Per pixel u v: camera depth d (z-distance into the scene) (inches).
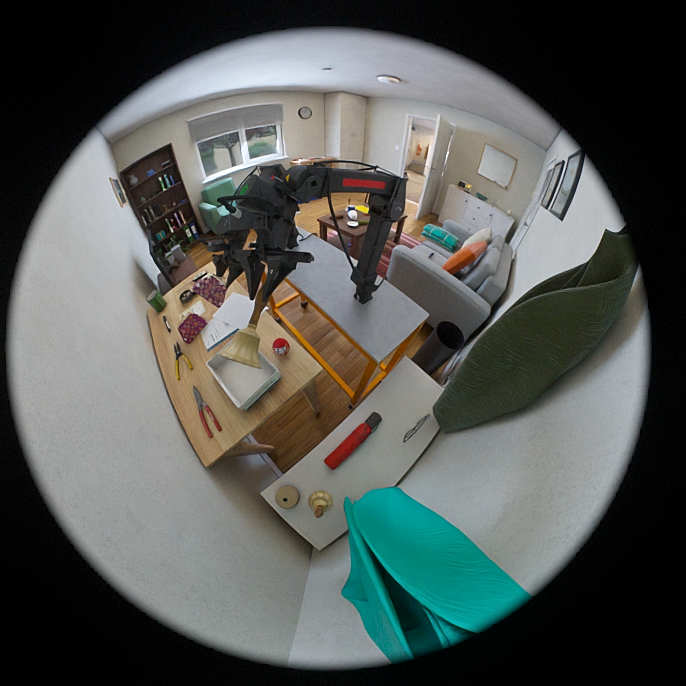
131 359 17.34
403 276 52.07
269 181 9.76
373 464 22.95
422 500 14.18
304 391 30.09
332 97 59.07
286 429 47.80
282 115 64.18
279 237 11.55
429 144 171.54
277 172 20.04
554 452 4.73
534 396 8.91
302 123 77.81
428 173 75.47
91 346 9.77
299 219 102.86
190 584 3.23
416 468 21.87
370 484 21.60
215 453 18.56
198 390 22.31
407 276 50.90
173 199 69.28
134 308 24.99
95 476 3.92
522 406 10.04
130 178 35.35
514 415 11.42
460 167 74.15
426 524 8.13
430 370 48.01
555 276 6.59
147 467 9.78
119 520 3.33
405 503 13.04
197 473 16.08
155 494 8.34
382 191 13.49
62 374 4.60
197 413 20.80
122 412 10.90
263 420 20.90
